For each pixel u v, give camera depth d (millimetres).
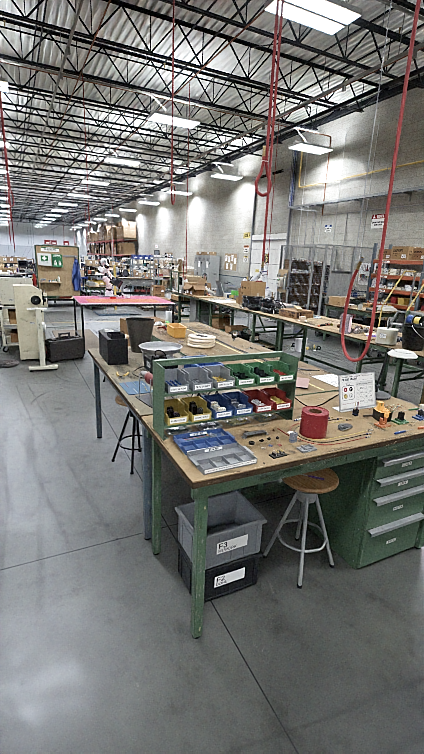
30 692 1631
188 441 1869
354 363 7388
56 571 2255
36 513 2746
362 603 2137
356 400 2458
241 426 2127
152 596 2119
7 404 4657
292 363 2191
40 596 2087
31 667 1729
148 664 1765
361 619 2040
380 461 2156
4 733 1489
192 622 1877
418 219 9714
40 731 1500
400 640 1935
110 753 1444
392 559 2469
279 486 3141
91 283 12564
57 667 1734
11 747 1448
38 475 3212
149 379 2340
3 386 5263
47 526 2621
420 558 2489
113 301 7357
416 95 9471
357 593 2201
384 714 1611
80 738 1485
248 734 1522
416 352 4277
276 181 14622
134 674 1720
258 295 7465
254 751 1470
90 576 2232
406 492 2310
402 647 1900
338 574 2330
